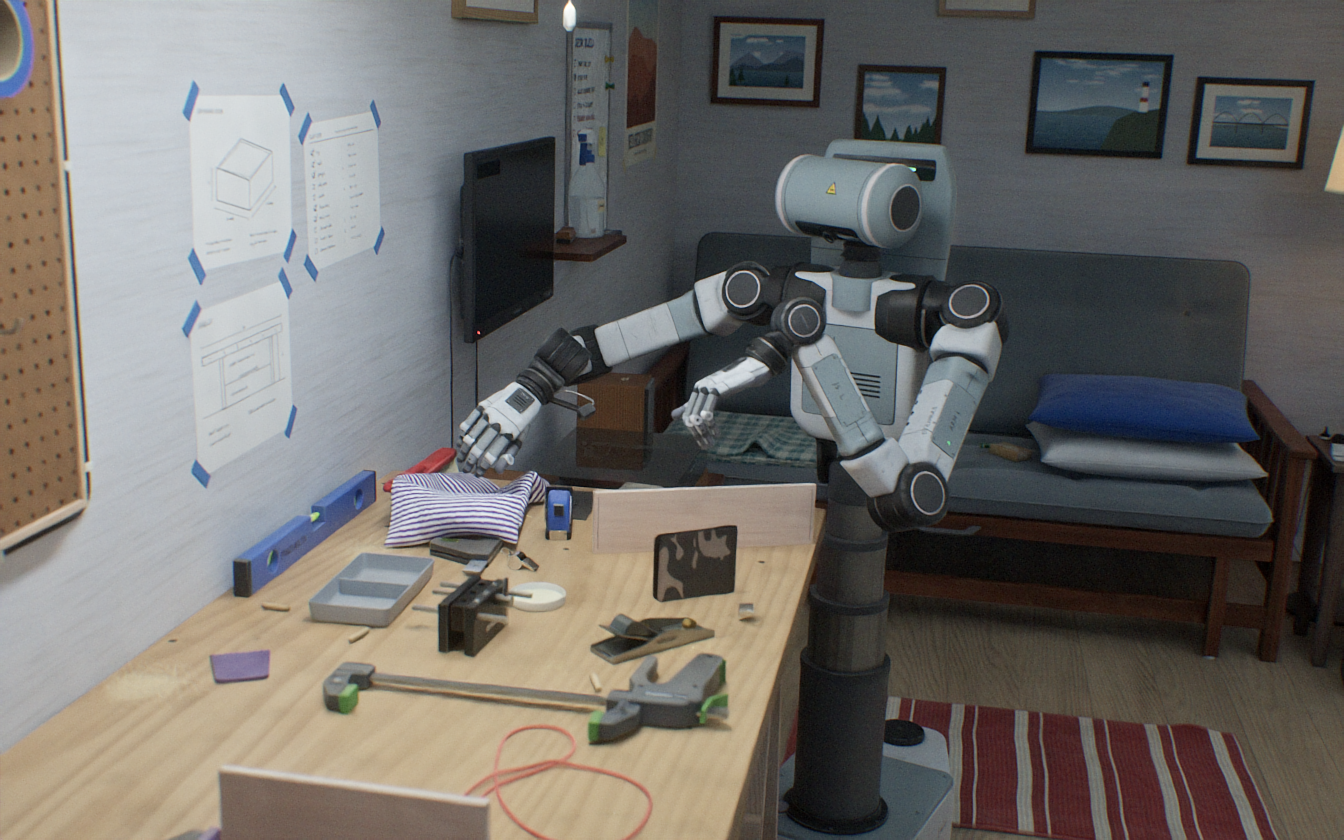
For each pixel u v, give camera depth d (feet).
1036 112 15.424
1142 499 13.048
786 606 6.556
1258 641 13.404
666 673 5.818
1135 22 15.072
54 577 5.253
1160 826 10.345
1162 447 13.305
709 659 5.709
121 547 5.675
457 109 9.065
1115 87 15.231
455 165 9.110
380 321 8.101
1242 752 11.466
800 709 8.812
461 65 9.073
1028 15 15.189
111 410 5.530
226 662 5.747
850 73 15.747
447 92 8.865
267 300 6.722
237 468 6.571
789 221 7.992
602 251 10.735
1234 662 13.265
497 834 4.601
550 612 6.400
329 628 6.151
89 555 5.462
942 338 7.667
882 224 7.522
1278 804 10.747
